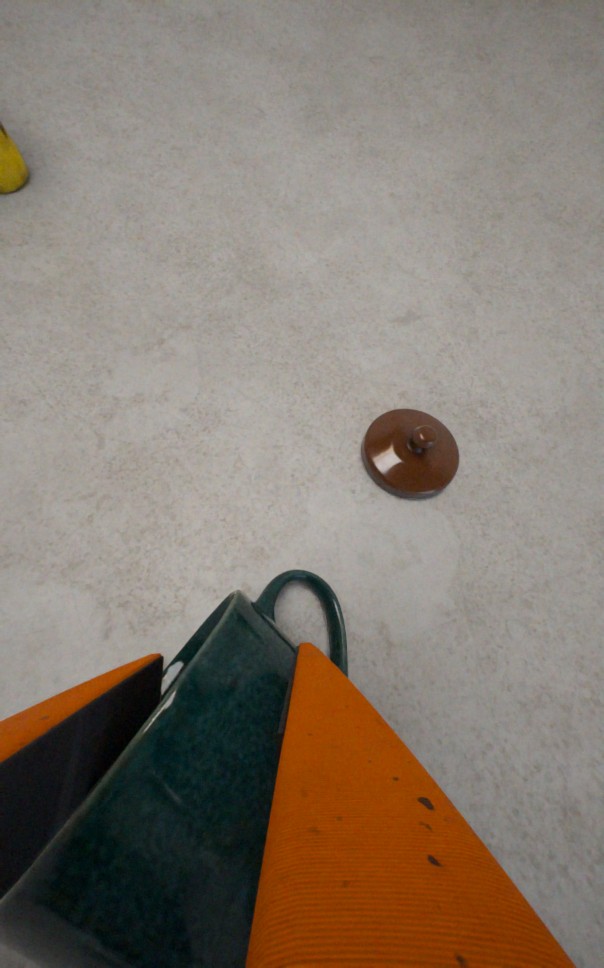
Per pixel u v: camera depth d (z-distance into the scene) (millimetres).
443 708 169
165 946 80
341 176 326
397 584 189
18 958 133
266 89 354
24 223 255
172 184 292
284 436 217
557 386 259
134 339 231
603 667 186
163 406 215
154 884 79
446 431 218
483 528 208
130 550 179
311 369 240
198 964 81
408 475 200
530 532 211
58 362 217
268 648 112
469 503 214
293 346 246
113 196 278
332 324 259
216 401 221
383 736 53
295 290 268
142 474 196
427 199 328
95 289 243
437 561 197
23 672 157
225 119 331
